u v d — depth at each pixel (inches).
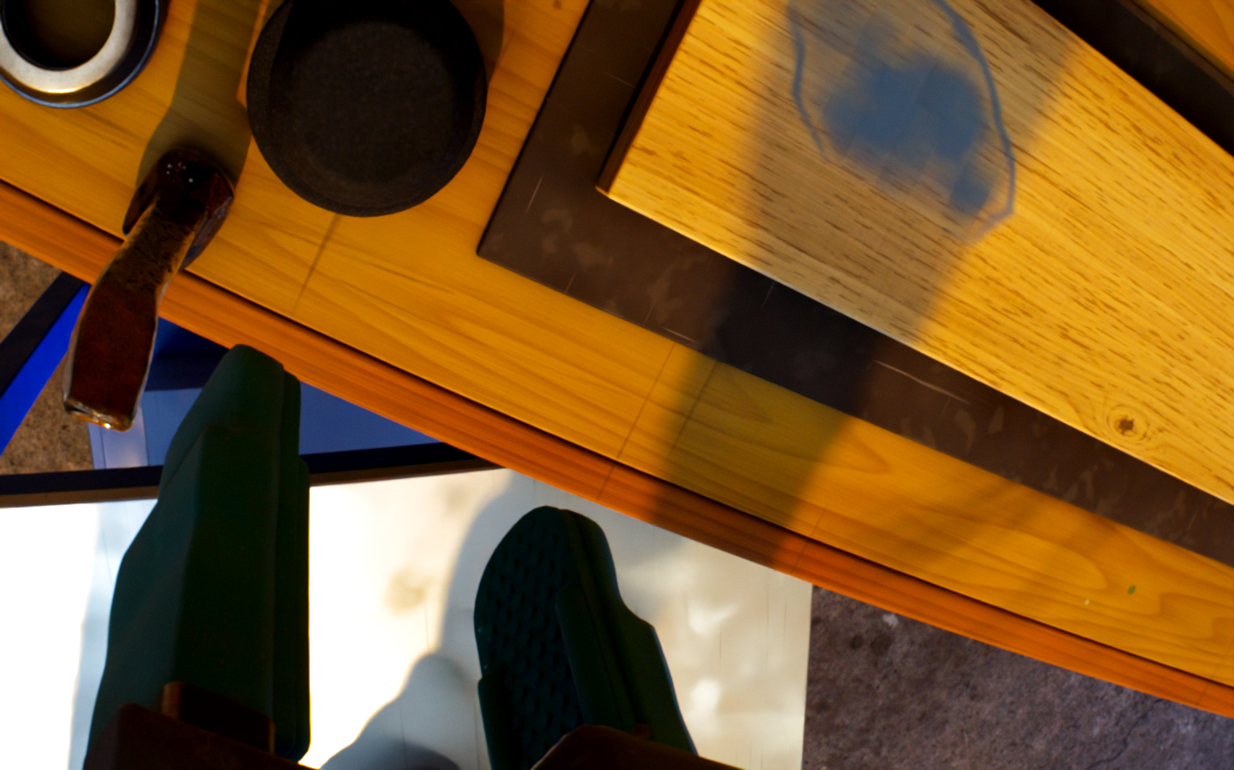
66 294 35.77
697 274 16.23
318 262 14.47
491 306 15.41
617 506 16.62
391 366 15.10
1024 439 18.94
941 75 16.19
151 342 8.59
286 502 5.24
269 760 3.39
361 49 12.21
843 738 63.89
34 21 12.65
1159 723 74.42
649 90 15.08
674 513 16.97
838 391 17.42
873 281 16.41
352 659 23.25
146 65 13.04
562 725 6.05
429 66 12.51
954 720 66.81
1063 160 17.27
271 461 5.35
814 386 17.25
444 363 15.31
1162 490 20.47
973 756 68.10
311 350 14.63
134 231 10.89
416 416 15.30
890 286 16.53
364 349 14.89
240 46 13.64
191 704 3.71
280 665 4.32
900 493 18.40
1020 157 16.96
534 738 6.16
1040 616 20.13
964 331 17.16
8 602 20.36
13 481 21.37
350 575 22.92
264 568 4.69
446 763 24.48
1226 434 19.81
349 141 12.34
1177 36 18.83
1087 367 18.20
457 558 23.70
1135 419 18.84
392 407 15.16
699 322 16.38
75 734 21.26
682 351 16.54
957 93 16.33
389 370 15.07
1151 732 74.30
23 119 12.80
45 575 20.57
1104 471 19.79
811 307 16.98
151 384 38.22
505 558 7.42
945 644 65.23
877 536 18.40
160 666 4.03
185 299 13.92
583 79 15.15
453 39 12.82
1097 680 70.90
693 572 25.81
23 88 12.06
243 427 5.47
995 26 16.40
